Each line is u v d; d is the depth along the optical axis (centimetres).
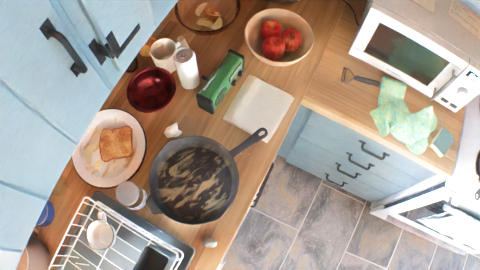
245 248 179.3
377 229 181.6
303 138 143.6
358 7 122.8
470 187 99.0
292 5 122.1
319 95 109.2
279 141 103.9
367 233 181.0
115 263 90.7
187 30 117.9
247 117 105.9
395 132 103.7
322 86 110.4
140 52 110.3
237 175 95.4
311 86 110.3
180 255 92.0
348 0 123.9
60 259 88.8
